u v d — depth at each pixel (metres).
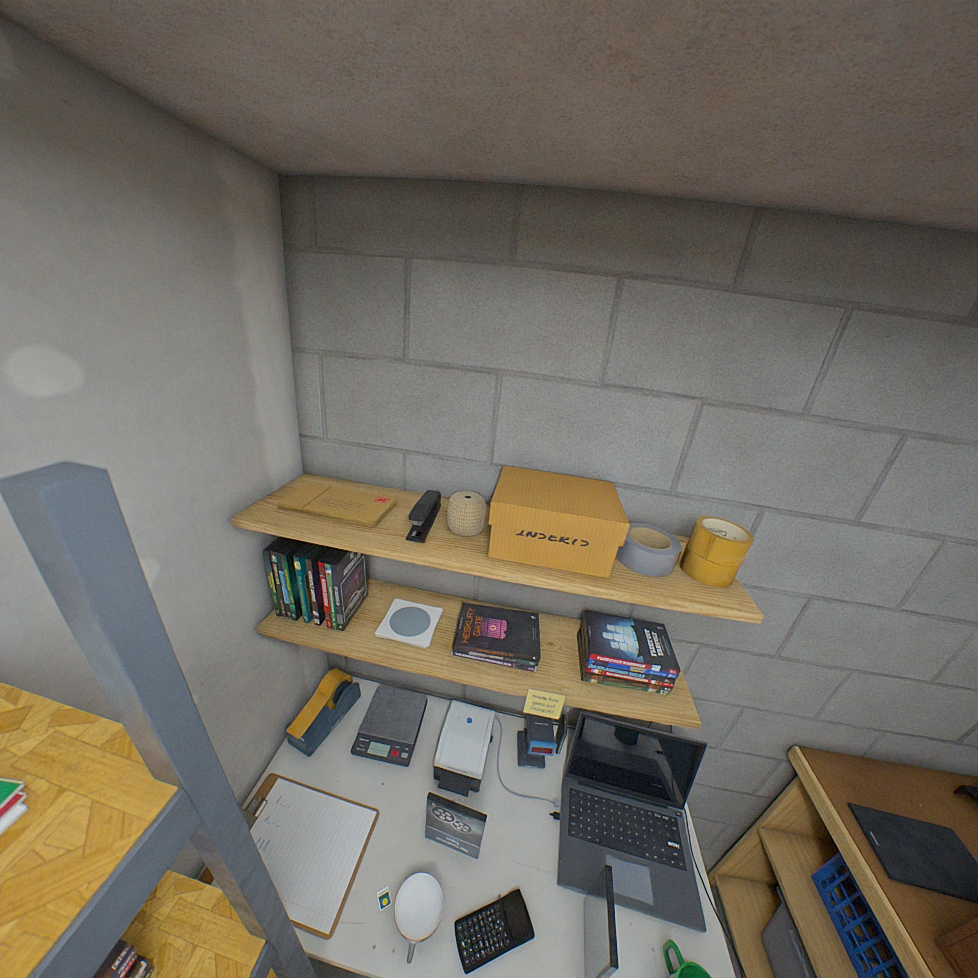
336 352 0.774
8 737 0.263
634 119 0.383
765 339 0.632
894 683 0.870
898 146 0.355
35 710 0.284
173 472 0.557
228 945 0.390
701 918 0.713
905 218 0.513
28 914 0.186
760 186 0.492
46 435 0.390
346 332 0.753
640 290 0.637
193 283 0.534
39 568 0.172
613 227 0.606
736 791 1.129
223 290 0.589
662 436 0.732
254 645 0.812
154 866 0.231
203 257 0.542
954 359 0.590
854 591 0.791
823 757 0.971
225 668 0.729
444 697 1.163
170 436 0.542
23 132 0.327
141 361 0.480
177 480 0.566
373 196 0.645
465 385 0.758
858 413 0.651
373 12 0.276
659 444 0.739
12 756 0.252
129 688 0.204
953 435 0.636
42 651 0.413
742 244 0.583
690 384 0.684
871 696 0.897
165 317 0.502
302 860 0.750
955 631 0.787
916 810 0.857
